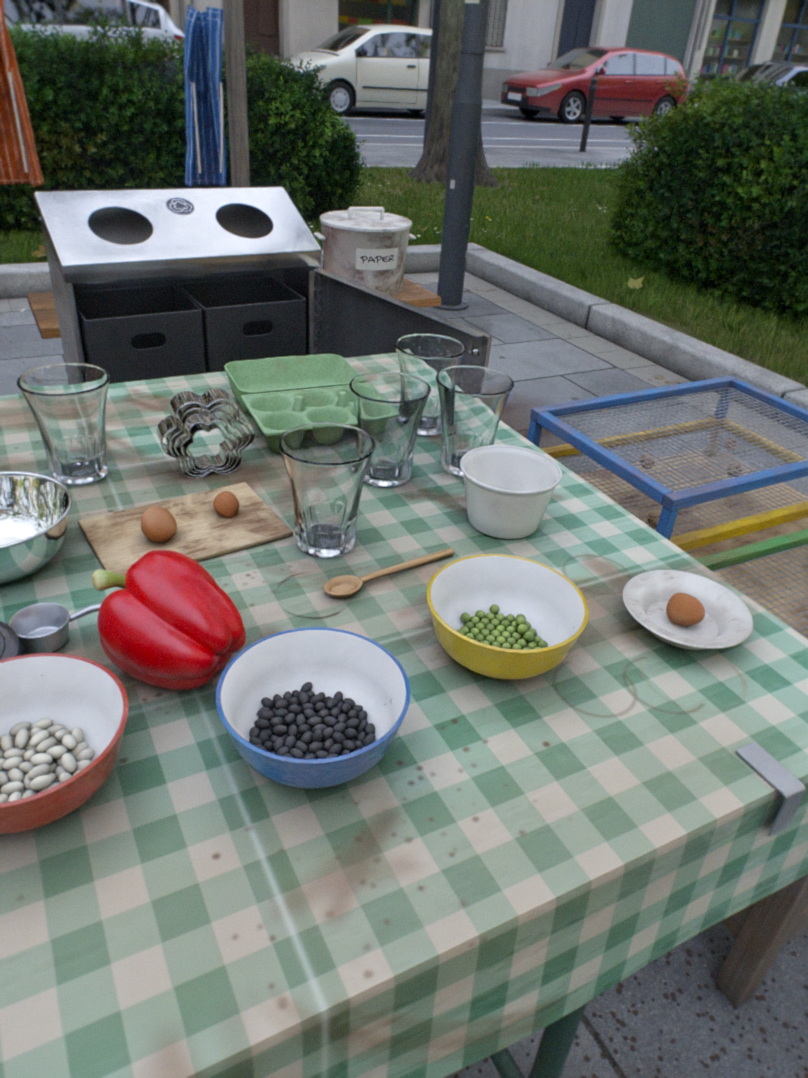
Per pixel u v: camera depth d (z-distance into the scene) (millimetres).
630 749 513
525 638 575
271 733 486
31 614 564
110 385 965
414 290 2441
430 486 799
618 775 493
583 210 5956
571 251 4569
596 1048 1029
